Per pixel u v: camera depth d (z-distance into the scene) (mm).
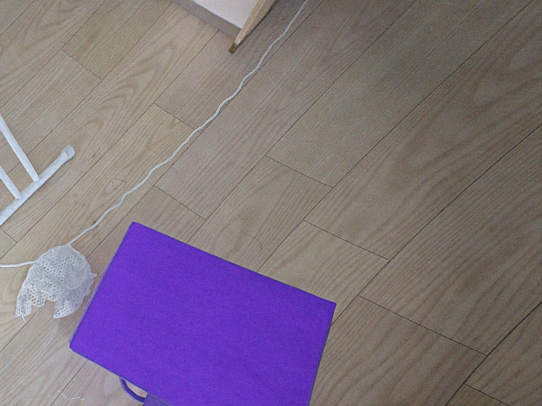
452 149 698
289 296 378
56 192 703
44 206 692
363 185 685
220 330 367
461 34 769
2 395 571
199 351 360
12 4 865
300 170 701
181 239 661
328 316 370
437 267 631
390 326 600
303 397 345
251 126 740
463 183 677
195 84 781
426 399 567
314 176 696
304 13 817
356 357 585
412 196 673
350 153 708
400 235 651
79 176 715
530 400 570
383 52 772
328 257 641
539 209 657
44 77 802
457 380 576
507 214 656
